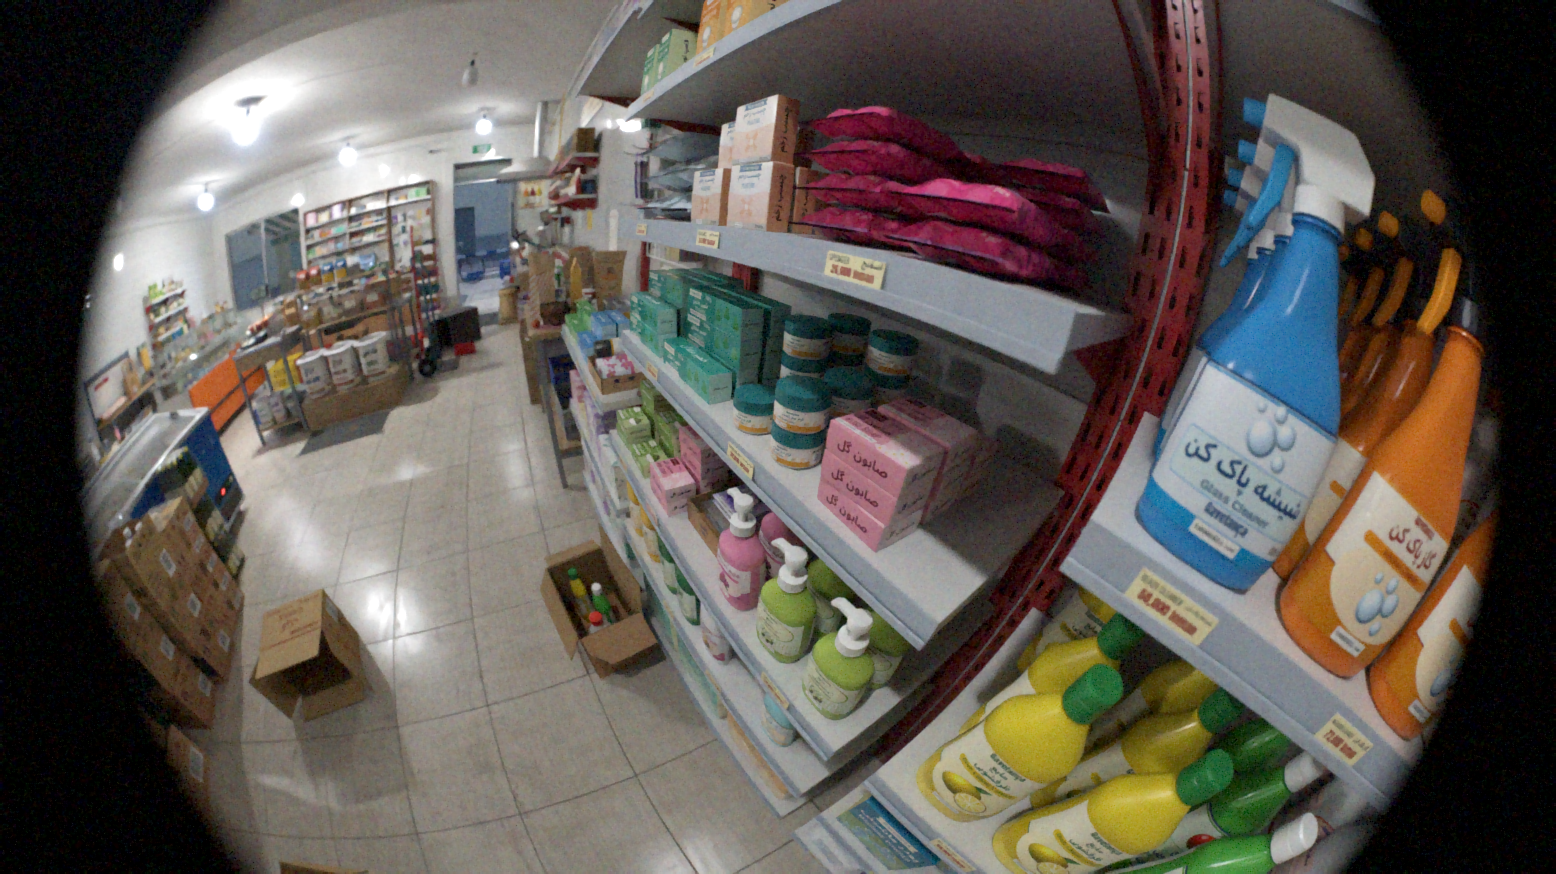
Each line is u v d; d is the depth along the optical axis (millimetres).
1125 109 240
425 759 621
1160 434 246
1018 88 305
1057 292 293
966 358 594
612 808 729
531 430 2388
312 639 558
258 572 731
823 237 397
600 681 1103
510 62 2223
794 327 502
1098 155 341
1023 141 416
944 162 359
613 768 845
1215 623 115
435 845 391
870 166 288
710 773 895
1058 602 517
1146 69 155
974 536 384
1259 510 106
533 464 2082
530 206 5347
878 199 288
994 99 360
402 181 3682
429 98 2346
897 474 320
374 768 484
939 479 369
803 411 423
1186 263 283
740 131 382
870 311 735
